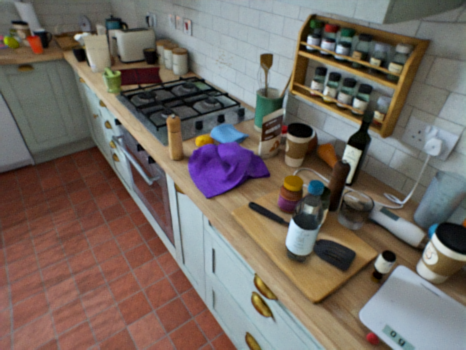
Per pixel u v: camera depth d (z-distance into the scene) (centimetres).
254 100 150.0
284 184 84.4
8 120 220.2
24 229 198.0
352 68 94.4
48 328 147.8
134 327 150.5
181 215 130.7
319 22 99.7
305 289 69.1
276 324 88.7
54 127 243.9
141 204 188.8
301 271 73.0
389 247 82.4
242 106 150.4
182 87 166.2
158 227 172.2
